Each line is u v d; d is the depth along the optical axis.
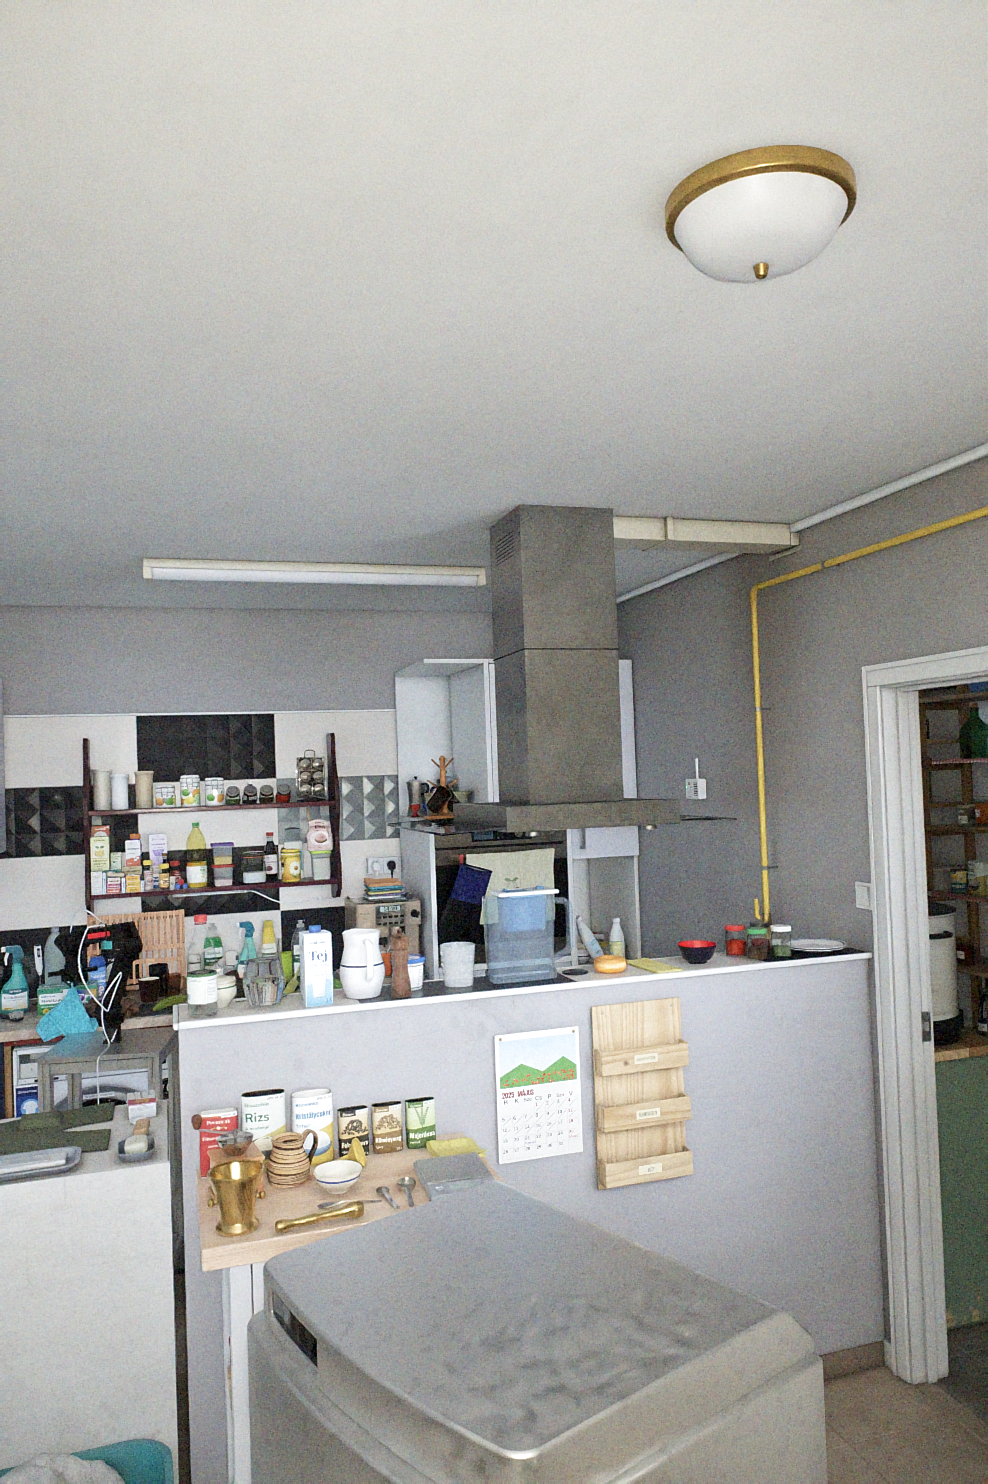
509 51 1.146
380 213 1.466
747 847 3.815
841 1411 2.915
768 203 1.366
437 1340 1.555
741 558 3.802
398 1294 1.698
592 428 2.423
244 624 4.767
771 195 1.361
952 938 3.426
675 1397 1.448
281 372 2.025
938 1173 3.076
